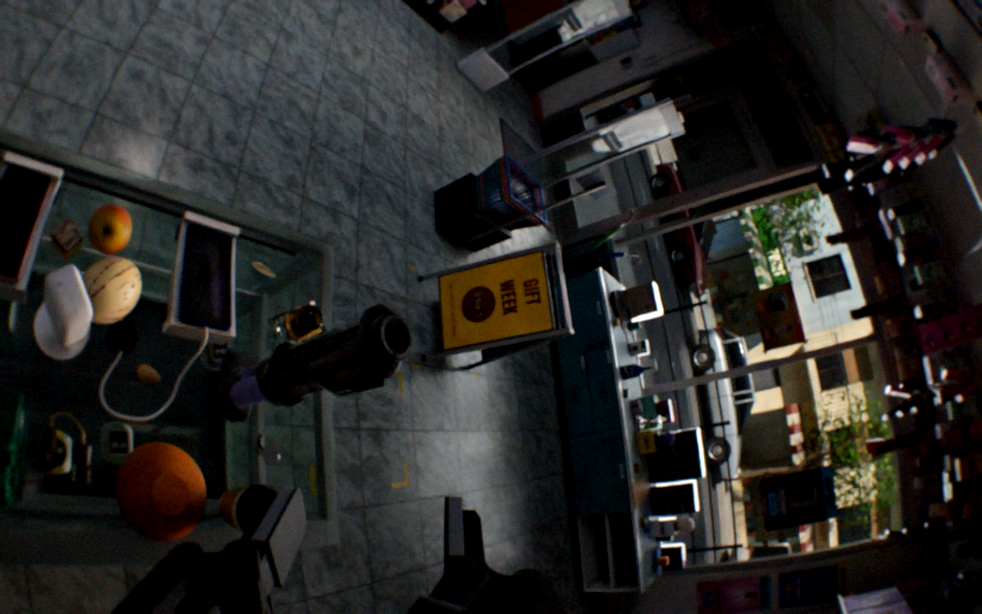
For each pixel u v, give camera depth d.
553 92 4.605
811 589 2.423
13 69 0.677
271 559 0.124
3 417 0.222
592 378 3.241
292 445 1.530
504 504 2.556
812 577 2.445
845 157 2.681
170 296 0.454
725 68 3.730
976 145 1.009
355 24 2.338
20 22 0.650
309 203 1.842
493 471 2.546
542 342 2.167
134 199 0.453
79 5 0.862
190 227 0.493
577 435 3.229
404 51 2.748
